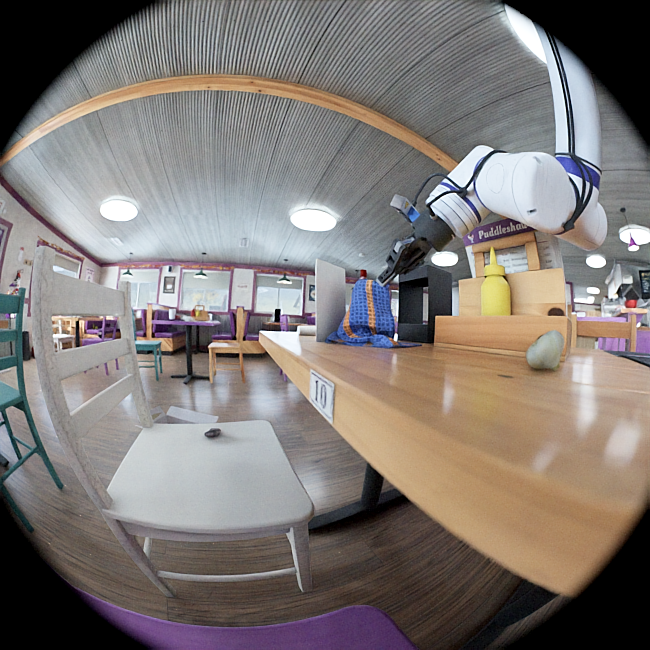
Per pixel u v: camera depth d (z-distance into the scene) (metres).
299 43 0.491
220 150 1.593
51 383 0.107
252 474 0.358
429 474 0.060
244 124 1.317
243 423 0.589
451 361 0.212
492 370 0.155
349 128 1.471
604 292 3.063
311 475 0.907
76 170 0.769
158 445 0.366
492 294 0.287
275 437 0.530
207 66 0.536
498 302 0.279
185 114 0.972
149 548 0.175
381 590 0.262
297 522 0.248
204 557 0.318
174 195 2.130
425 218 0.304
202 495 0.261
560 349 0.116
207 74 0.624
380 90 0.944
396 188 2.384
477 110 0.817
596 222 0.099
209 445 0.433
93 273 3.103
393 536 0.496
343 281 0.473
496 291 0.281
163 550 0.270
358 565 0.377
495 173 0.159
